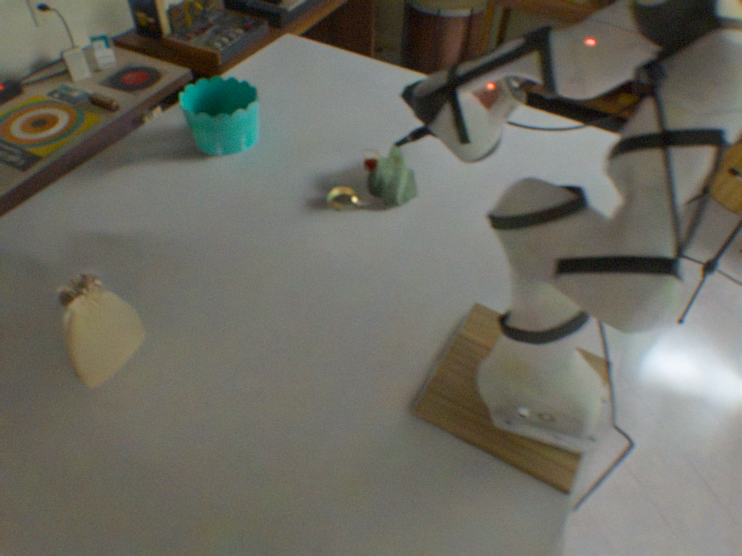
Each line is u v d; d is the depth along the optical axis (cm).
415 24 297.4
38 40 191.1
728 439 186.3
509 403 87.5
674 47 64.3
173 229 120.4
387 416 91.9
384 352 100.4
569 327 74.7
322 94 159.9
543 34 82.7
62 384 94.0
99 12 208.9
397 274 113.4
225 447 87.4
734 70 60.2
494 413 89.8
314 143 143.4
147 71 194.8
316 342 101.5
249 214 124.4
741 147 238.9
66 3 195.4
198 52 203.4
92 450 86.3
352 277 112.5
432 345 101.8
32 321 102.7
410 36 305.0
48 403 91.5
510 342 81.8
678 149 61.5
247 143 139.0
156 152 139.0
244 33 211.3
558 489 83.8
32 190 159.3
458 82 90.3
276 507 81.4
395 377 97.0
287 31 224.5
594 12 256.1
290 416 91.4
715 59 61.3
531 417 88.1
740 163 240.4
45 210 123.4
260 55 174.9
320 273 113.0
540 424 88.5
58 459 85.1
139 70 195.1
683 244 60.0
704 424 189.9
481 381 93.1
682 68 63.9
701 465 179.8
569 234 65.5
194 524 79.4
